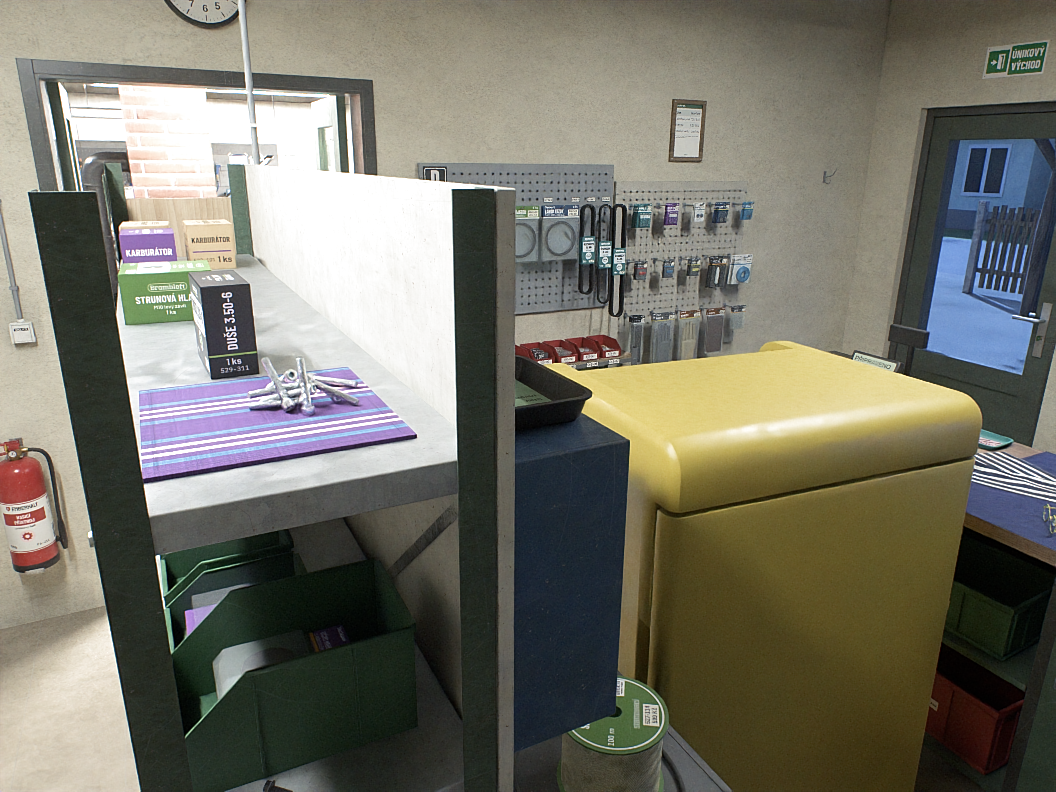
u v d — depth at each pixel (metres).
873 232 4.479
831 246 4.496
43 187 2.580
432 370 0.755
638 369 1.846
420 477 0.606
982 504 2.001
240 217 1.856
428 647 0.903
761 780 1.663
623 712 1.063
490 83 3.232
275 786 0.701
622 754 0.990
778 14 3.848
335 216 1.040
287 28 2.807
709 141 3.862
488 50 3.189
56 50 2.501
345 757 0.746
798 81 4.030
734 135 3.927
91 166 4.368
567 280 3.662
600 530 0.763
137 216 1.753
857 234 4.575
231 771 0.702
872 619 1.666
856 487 1.529
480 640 0.678
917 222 4.286
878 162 4.387
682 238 3.924
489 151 3.315
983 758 2.088
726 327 4.245
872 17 4.153
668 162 3.778
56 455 2.834
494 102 3.264
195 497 0.544
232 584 0.958
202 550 1.058
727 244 4.080
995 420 4.042
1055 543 1.799
